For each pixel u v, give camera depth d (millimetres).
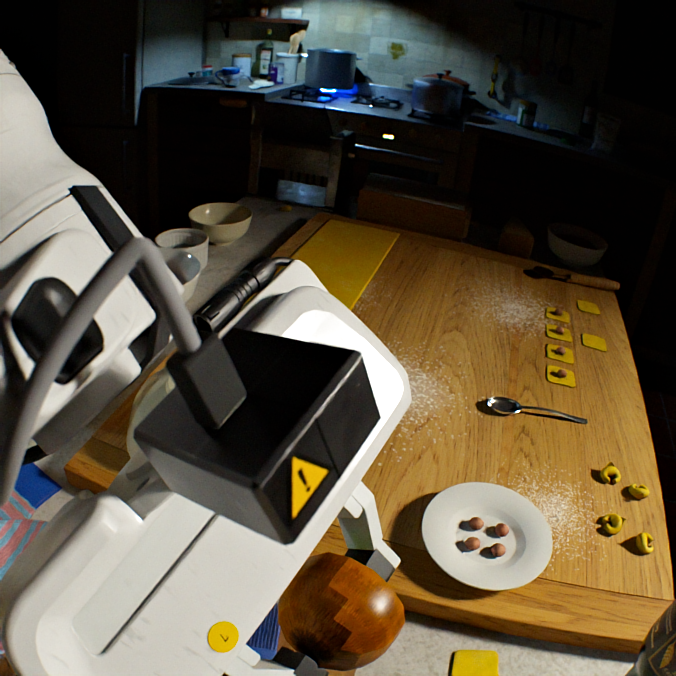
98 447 506
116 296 142
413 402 613
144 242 95
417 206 1073
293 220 1097
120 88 2471
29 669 120
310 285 241
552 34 2292
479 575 413
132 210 2835
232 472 105
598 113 2047
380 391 234
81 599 141
